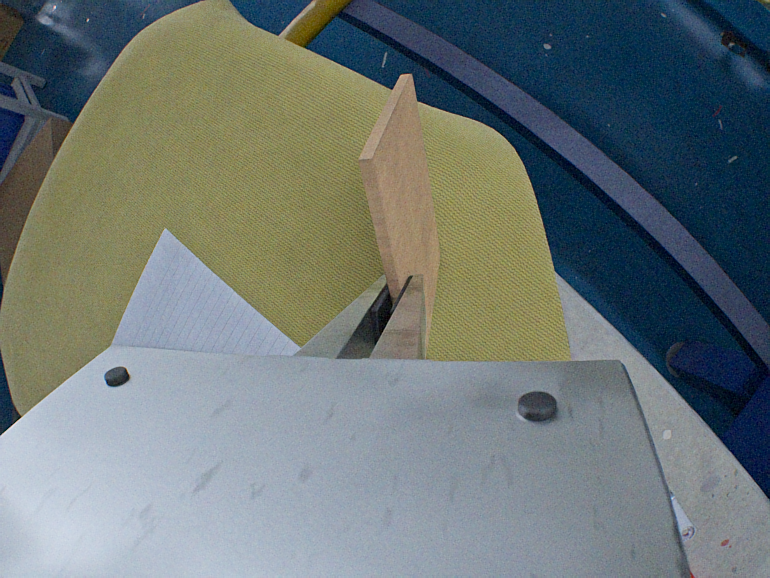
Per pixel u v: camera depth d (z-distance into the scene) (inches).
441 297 10.47
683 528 8.79
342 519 1.99
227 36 11.93
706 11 36.79
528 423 2.53
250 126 11.76
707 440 8.91
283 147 11.48
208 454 2.48
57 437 2.56
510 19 42.87
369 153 5.05
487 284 10.11
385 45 46.17
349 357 4.94
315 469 2.34
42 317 14.15
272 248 11.53
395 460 2.37
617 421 2.40
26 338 14.51
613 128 40.51
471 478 2.18
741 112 36.50
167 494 2.14
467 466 2.27
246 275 11.71
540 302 9.84
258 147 11.68
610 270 40.73
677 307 38.98
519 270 9.90
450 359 10.45
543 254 9.92
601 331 9.68
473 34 43.86
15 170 49.58
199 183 12.15
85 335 13.38
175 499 2.10
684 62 38.12
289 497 2.14
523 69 42.65
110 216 13.10
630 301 40.22
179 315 12.24
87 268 13.37
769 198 35.94
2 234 49.99
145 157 12.75
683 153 38.65
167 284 12.36
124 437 2.62
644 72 39.43
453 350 10.43
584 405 2.60
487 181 10.20
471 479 2.17
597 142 40.95
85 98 58.68
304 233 11.32
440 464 2.31
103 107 13.12
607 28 40.26
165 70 12.54
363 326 5.45
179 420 2.82
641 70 39.51
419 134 7.95
